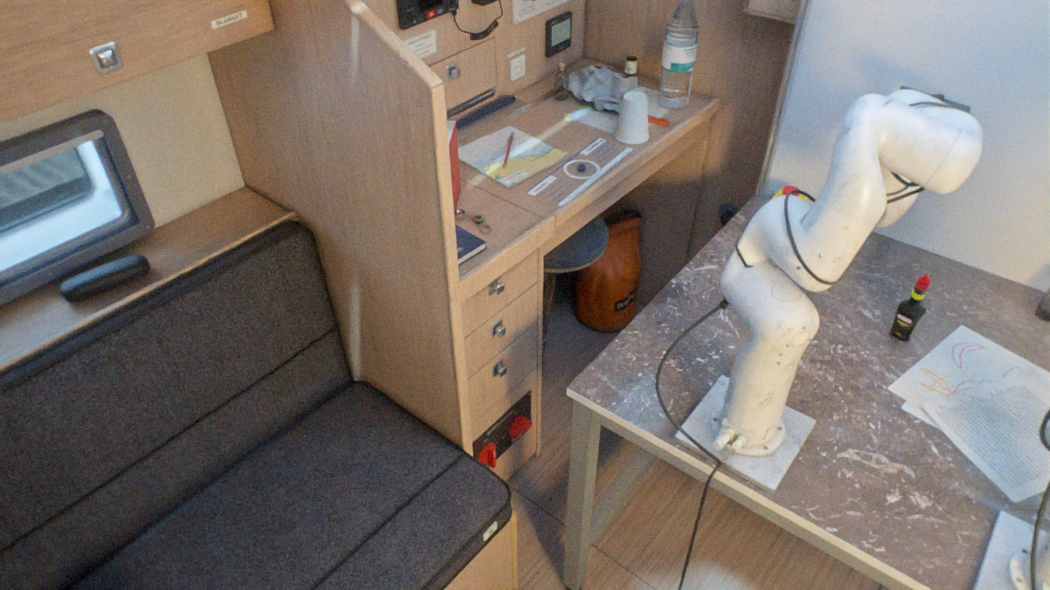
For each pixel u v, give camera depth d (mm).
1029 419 1325
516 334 1771
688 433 1290
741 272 1148
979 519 1175
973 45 1444
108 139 1395
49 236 1482
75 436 1323
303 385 1720
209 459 1581
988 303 1572
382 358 1704
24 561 1342
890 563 1118
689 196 2325
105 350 1314
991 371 1419
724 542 1971
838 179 990
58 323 1351
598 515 1782
